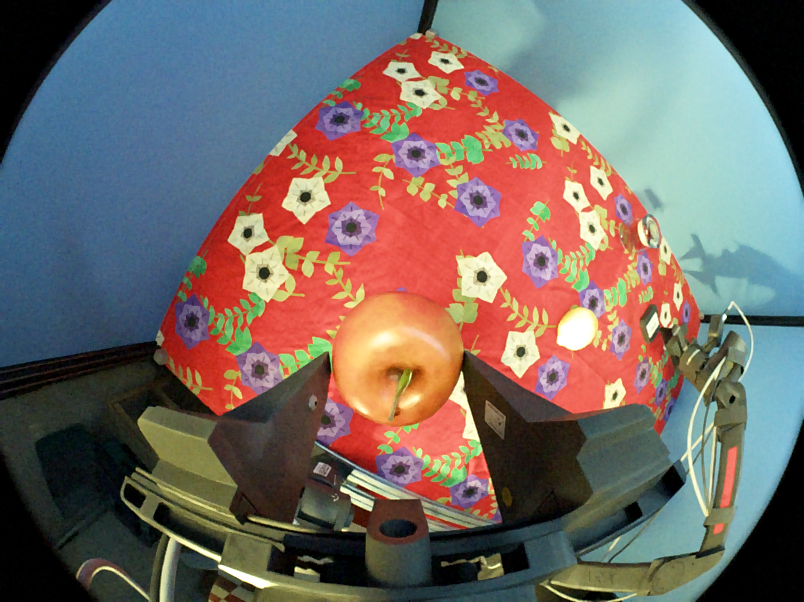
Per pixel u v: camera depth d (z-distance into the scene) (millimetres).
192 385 346
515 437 74
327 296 369
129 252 207
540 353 399
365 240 374
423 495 380
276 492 68
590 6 135
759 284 183
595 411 57
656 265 437
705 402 202
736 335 169
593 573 174
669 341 309
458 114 390
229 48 147
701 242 334
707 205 258
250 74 204
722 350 194
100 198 128
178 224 272
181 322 345
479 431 101
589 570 185
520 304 396
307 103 343
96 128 79
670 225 397
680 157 251
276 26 166
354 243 373
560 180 408
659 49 110
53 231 81
